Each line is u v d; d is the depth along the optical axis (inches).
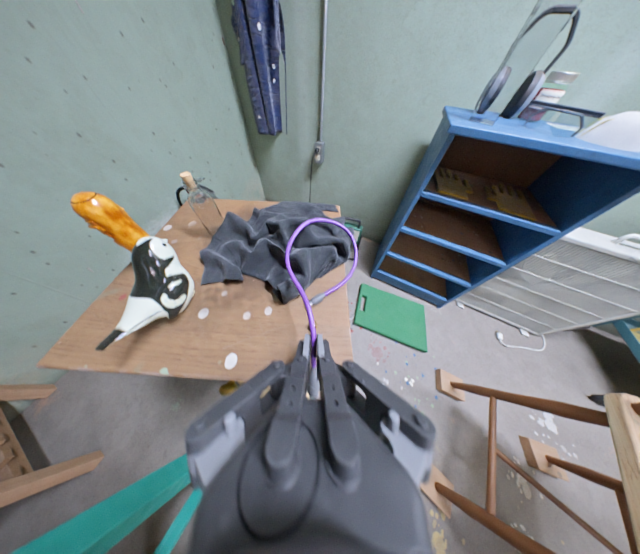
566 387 28.66
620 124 13.26
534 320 31.43
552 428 25.24
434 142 23.17
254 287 9.14
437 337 33.04
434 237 26.41
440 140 20.03
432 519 19.80
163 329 7.62
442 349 31.70
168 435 23.13
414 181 27.93
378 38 22.76
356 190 40.57
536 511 20.41
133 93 23.42
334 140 34.93
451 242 25.87
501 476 22.10
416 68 23.03
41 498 19.34
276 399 3.96
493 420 19.11
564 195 19.14
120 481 20.45
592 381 29.38
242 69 33.62
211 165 37.58
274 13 24.04
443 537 19.05
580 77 17.89
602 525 19.90
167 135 28.58
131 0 20.53
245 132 42.71
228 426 2.66
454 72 21.73
